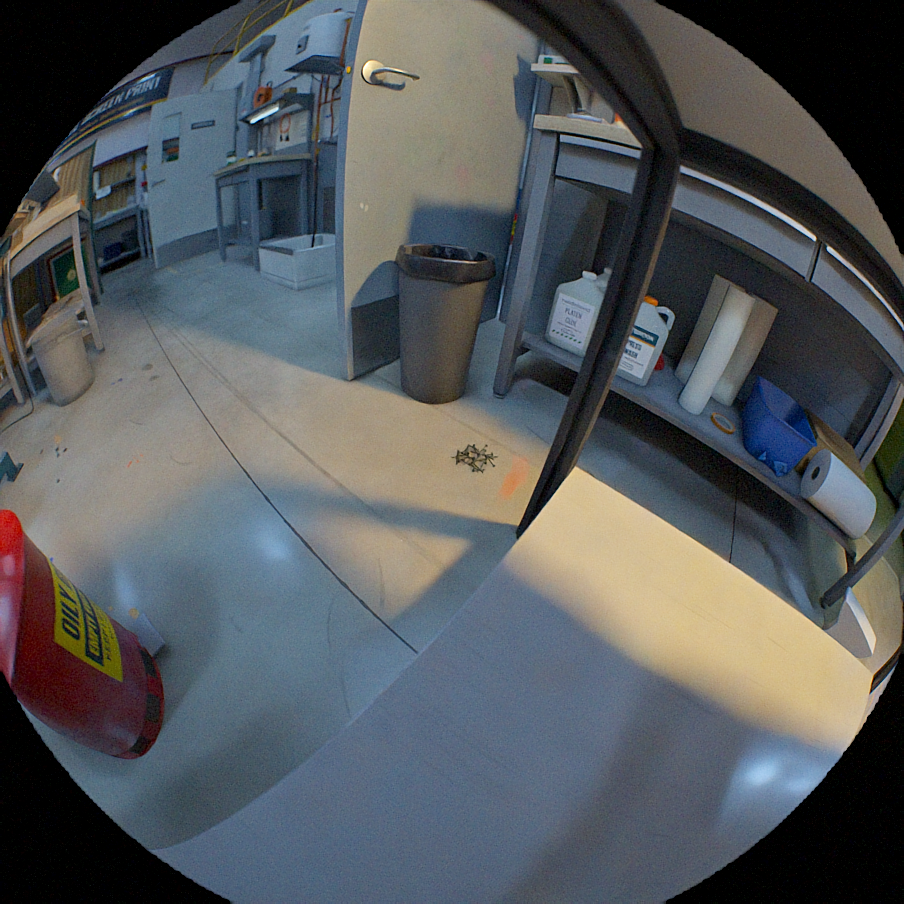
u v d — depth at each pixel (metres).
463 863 0.187
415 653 0.577
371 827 0.213
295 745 0.418
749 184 0.210
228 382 1.127
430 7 0.416
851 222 0.119
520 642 0.392
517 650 0.384
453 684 0.348
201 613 0.553
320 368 1.238
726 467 1.086
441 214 1.066
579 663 0.373
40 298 1.307
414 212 0.974
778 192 0.188
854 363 0.672
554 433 1.096
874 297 0.279
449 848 0.202
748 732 0.265
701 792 0.216
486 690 0.345
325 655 0.550
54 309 1.218
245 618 0.569
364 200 0.814
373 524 0.777
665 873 0.119
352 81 0.527
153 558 0.608
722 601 0.436
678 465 1.056
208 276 2.207
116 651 0.330
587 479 0.616
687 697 0.327
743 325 0.717
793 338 0.858
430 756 0.284
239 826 0.173
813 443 0.643
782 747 0.219
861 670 0.242
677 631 0.403
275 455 0.895
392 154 0.775
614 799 0.238
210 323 1.510
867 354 0.602
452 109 0.792
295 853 0.167
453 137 0.877
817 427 0.749
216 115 1.950
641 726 0.306
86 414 0.914
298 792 0.229
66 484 0.675
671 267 1.089
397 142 0.757
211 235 2.908
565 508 0.560
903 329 0.210
